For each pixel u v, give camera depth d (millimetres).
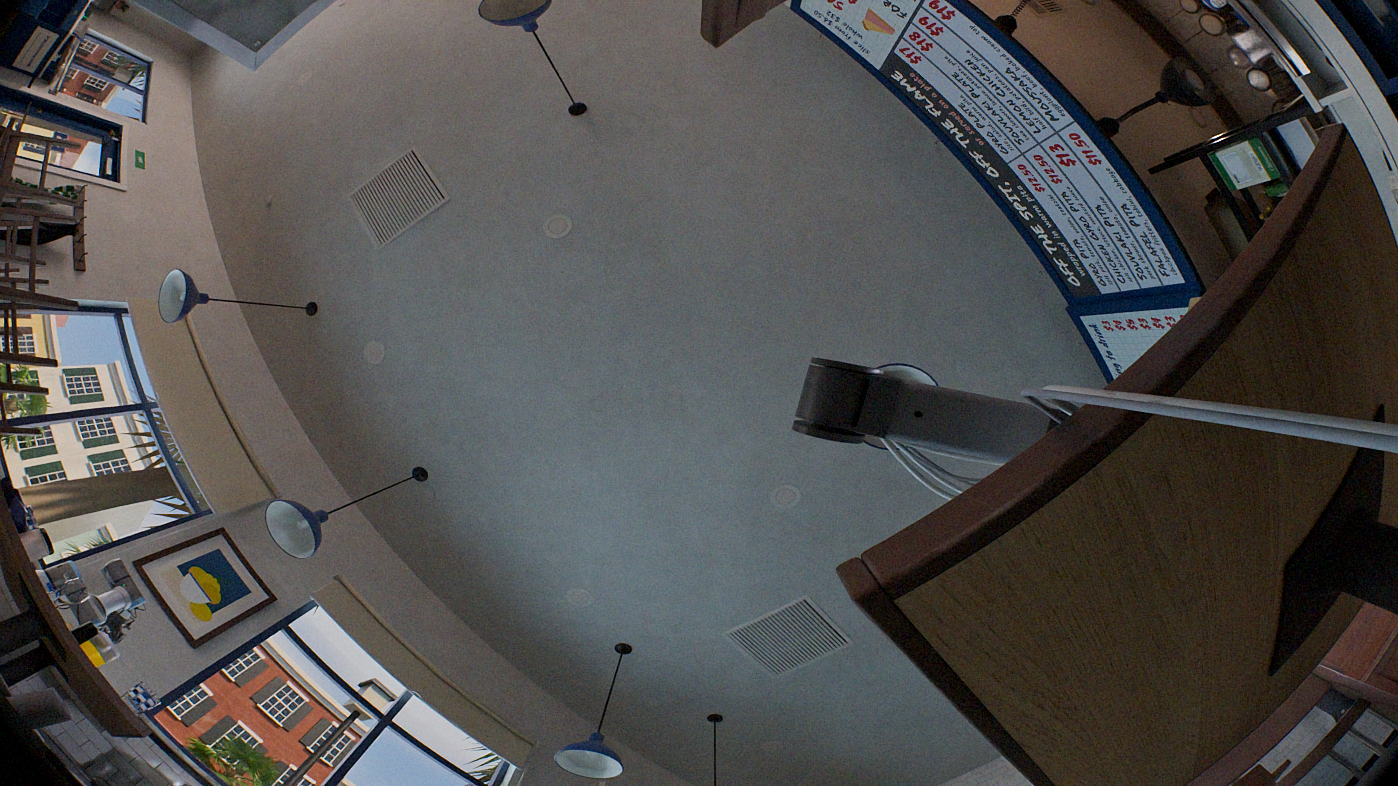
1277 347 152
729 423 2555
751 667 2644
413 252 2499
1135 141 1747
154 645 762
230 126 2416
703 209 2494
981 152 2167
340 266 2500
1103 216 1734
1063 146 1641
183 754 454
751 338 2532
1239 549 158
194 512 1468
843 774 2725
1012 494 159
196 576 1210
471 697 2065
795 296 2520
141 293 1615
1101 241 1857
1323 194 146
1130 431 153
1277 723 216
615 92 2451
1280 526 158
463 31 2408
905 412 383
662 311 2523
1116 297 1995
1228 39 1279
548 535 2590
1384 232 146
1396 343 152
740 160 2479
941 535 163
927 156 2475
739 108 2460
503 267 2508
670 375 2541
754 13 207
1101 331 2243
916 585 156
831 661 2644
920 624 158
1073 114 1435
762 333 2531
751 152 2476
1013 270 2512
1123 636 160
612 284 2515
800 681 2653
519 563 2600
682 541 2591
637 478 2571
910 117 2460
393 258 2501
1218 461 155
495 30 2411
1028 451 179
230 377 2153
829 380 403
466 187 2480
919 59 1933
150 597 907
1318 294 150
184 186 2212
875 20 1899
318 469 2476
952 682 159
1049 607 158
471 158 2469
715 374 2541
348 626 1822
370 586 2201
